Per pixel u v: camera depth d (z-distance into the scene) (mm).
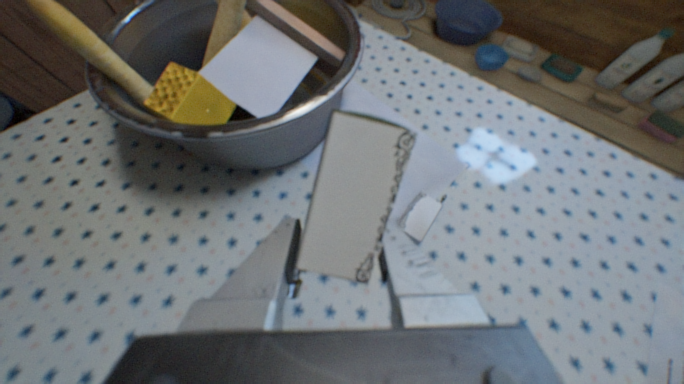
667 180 388
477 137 417
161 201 343
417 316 70
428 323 68
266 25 329
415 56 517
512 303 295
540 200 363
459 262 316
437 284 81
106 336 266
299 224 112
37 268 296
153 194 347
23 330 266
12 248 306
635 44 718
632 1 707
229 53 305
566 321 288
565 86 812
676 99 732
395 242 99
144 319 275
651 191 377
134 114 236
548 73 841
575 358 271
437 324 68
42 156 371
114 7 613
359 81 474
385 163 81
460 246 326
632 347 278
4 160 365
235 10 287
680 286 311
